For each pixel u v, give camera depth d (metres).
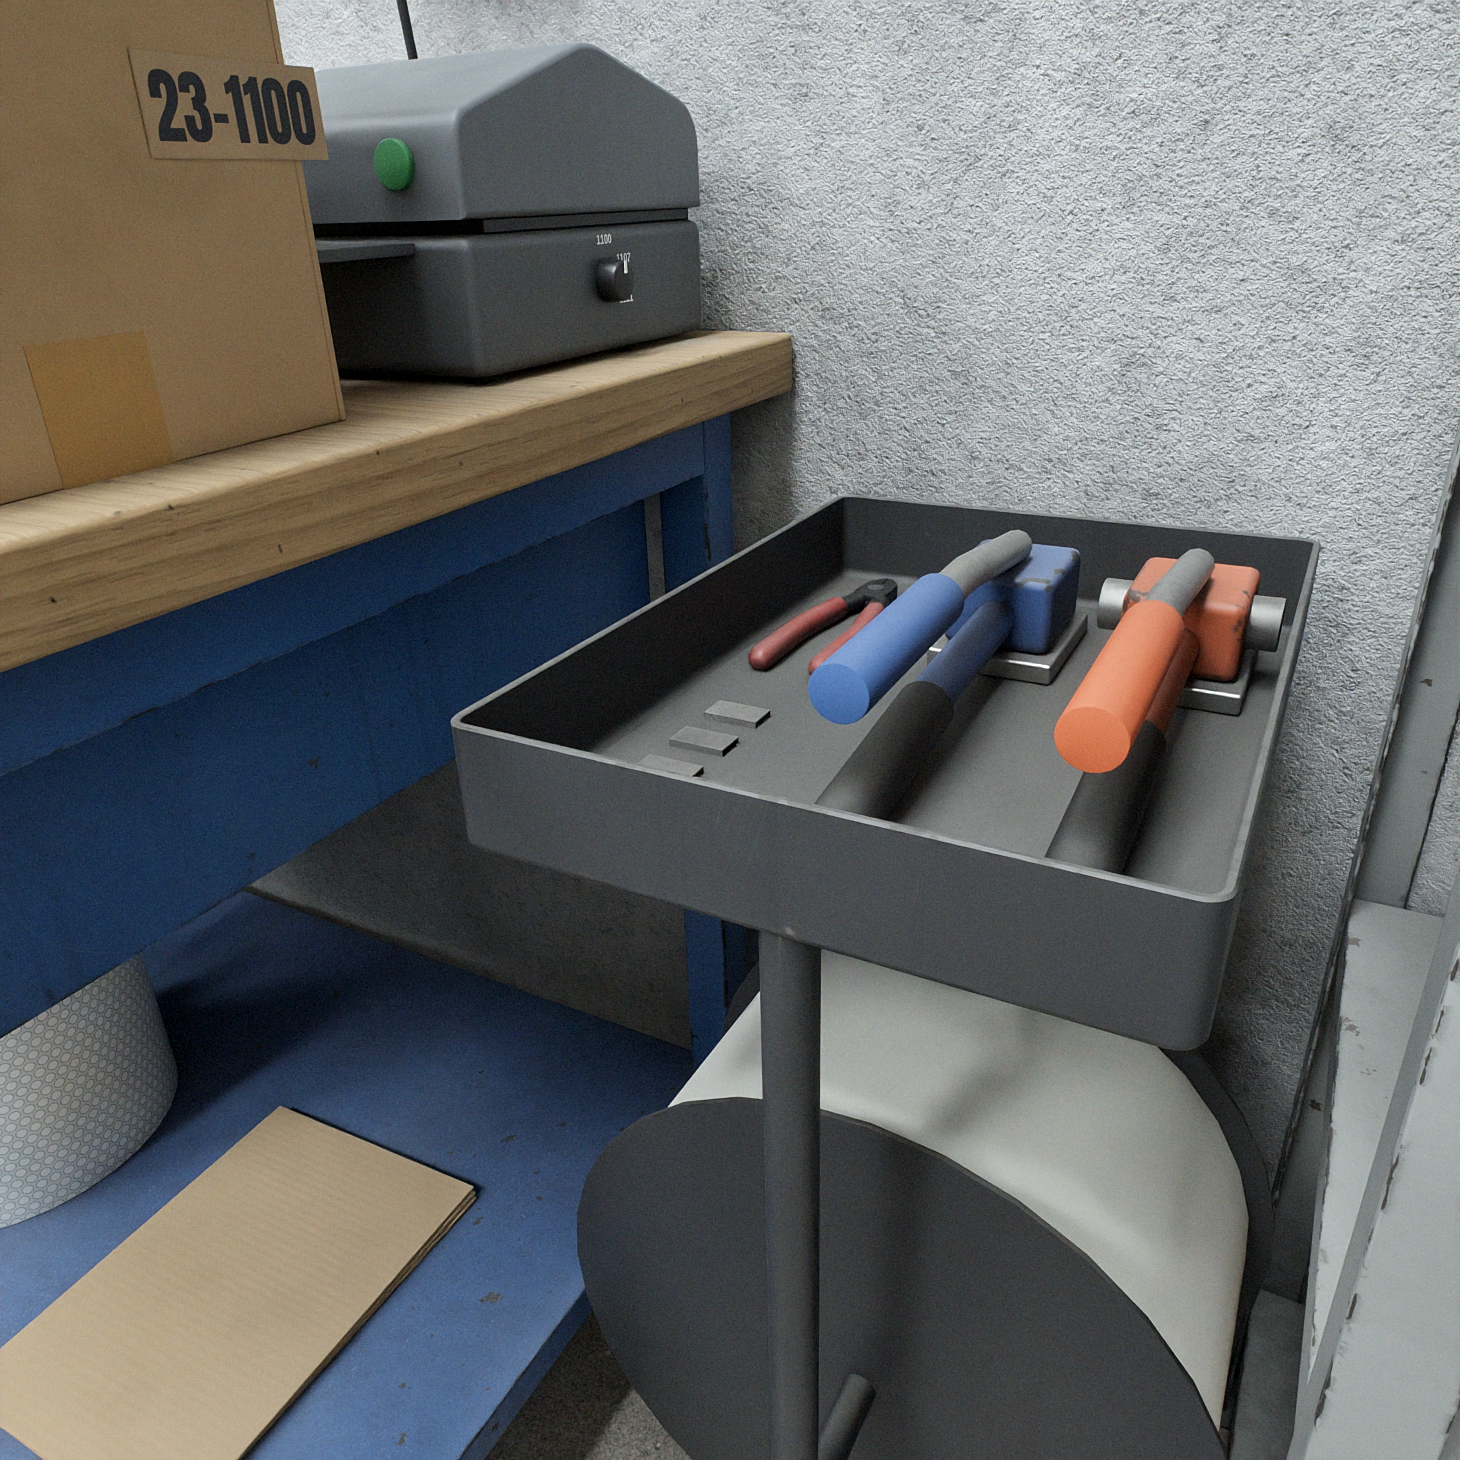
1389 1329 0.357
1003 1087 0.633
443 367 0.608
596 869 0.449
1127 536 0.696
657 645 0.592
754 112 0.751
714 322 0.824
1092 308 0.699
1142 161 0.656
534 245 0.613
